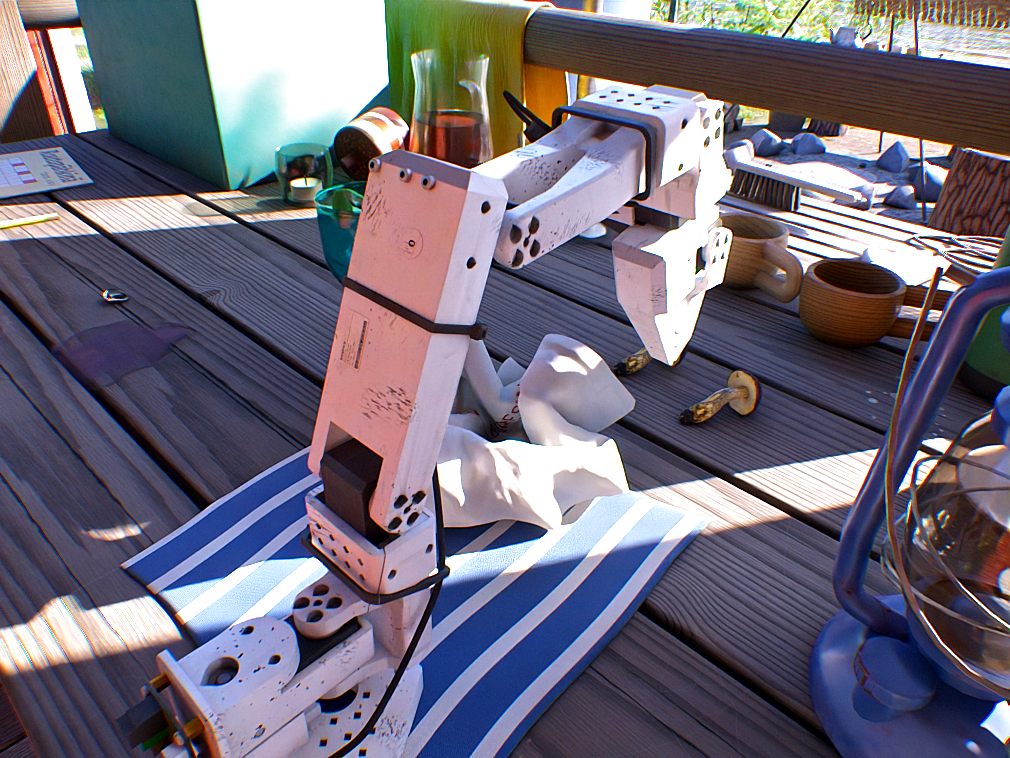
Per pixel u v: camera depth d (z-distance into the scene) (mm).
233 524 464
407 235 269
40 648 385
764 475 520
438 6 1193
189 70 949
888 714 322
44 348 643
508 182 324
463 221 254
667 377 627
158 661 288
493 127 1193
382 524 288
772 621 411
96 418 557
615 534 465
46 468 507
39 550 443
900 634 346
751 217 800
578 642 395
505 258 281
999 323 581
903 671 319
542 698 366
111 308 709
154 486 494
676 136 332
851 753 334
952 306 273
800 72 835
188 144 1034
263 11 941
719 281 441
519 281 783
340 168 1108
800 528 475
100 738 344
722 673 382
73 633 393
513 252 281
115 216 917
